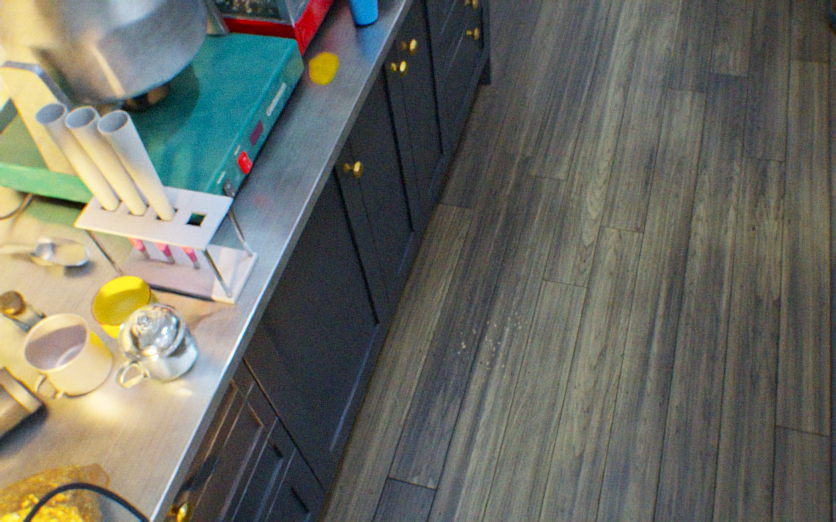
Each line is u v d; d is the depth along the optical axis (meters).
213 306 1.112
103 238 1.208
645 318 2.071
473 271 2.214
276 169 1.261
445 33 1.972
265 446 1.332
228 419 1.174
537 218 2.305
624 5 2.853
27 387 1.041
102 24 0.998
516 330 2.087
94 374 1.031
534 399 1.964
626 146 2.441
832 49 2.612
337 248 1.519
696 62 2.637
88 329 1.011
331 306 1.546
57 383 1.013
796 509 1.746
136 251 1.171
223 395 1.056
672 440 1.867
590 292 2.135
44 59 1.024
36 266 1.188
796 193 2.269
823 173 2.303
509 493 1.829
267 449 1.343
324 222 1.427
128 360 1.072
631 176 2.366
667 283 2.129
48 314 1.131
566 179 2.384
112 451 0.993
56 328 1.047
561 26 2.816
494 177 2.417
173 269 1.143
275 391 1.329
